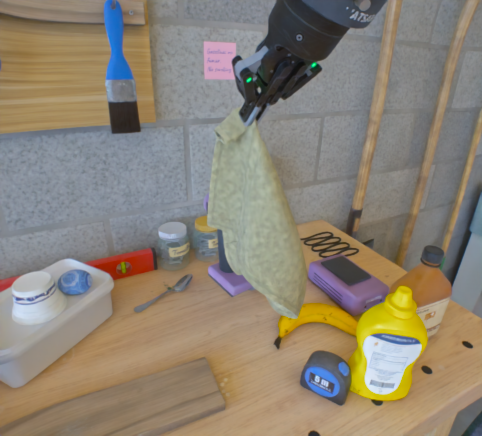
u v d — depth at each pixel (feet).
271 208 1.455
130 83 1.878
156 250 2.734
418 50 3.203
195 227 2.640
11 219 2.137
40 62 1.802
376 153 3.498
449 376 1.707
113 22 1.731
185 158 2.539
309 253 2.835
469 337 1.963
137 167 2.393
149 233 2.644
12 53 1.733
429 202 4.348
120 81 1.851
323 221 3.426
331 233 3.152
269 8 2.372
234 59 1.090
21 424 1.389
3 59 1.727
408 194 4.054
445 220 4.740
